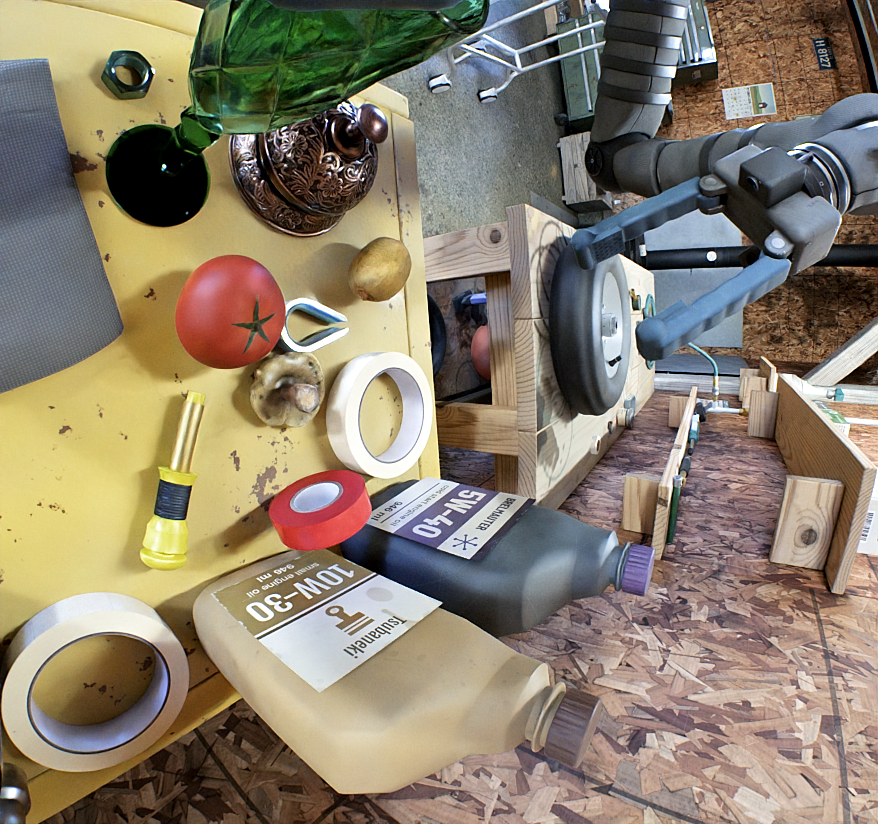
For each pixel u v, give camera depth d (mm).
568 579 250
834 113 195
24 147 131
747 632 408
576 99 2762
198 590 236
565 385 703
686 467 702
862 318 2269
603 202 3027
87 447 181
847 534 407
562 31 2632
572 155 2973
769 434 1070
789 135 237
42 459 163
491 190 2217
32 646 140
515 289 654
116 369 191
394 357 335
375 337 349
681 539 645
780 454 943
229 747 330
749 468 888
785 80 2138
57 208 149
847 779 204
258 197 236
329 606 212
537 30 2699
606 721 339
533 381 673
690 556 592
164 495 202
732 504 731
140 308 198
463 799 280
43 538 163
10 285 139
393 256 293
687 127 2741
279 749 333
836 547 439
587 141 2859
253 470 267
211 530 243
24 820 114
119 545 196
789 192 203
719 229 2808
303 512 252
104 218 175
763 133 263
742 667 361
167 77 183
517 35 2413
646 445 1148
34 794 141
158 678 203
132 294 194
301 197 233
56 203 149
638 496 674
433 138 1767
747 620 427
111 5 148
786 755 249
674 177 373
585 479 958
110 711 184
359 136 220
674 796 248
